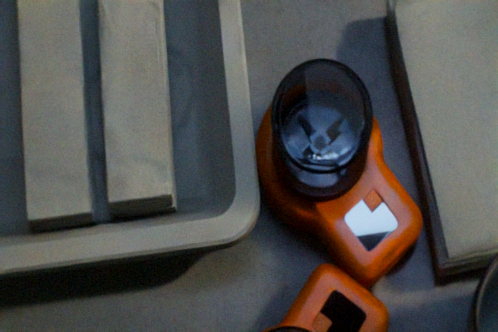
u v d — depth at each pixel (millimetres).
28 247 704
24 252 704
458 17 747
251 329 737
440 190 719
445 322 734
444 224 714
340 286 711
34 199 731
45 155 737
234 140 716
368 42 781
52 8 762
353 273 717
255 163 713
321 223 723
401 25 746
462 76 736
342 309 708
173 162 753
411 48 742
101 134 768
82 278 750
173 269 749
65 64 752
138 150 726
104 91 737
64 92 747
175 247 702
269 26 787
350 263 716
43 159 737
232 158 714
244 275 746
